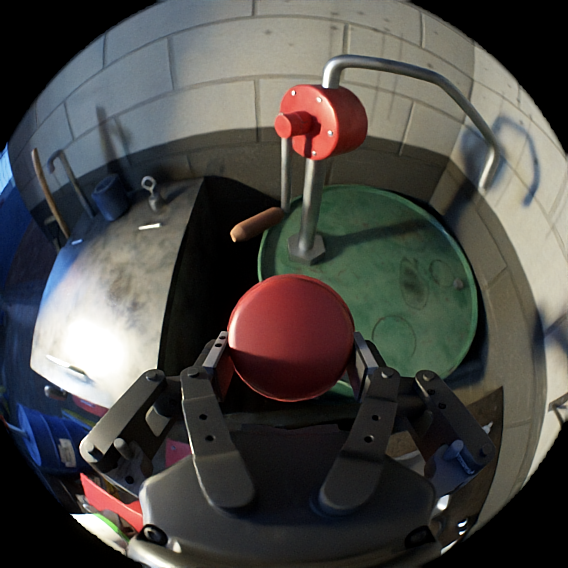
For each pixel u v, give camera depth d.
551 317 0.176
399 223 0.567
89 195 0.551
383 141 0.500
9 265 1.519
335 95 0.191
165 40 0.180
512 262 0.323
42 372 0.258
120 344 0.323
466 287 0.468
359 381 0.096
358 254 0.508
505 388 0.300
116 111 0.327
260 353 0.107
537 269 0.231
